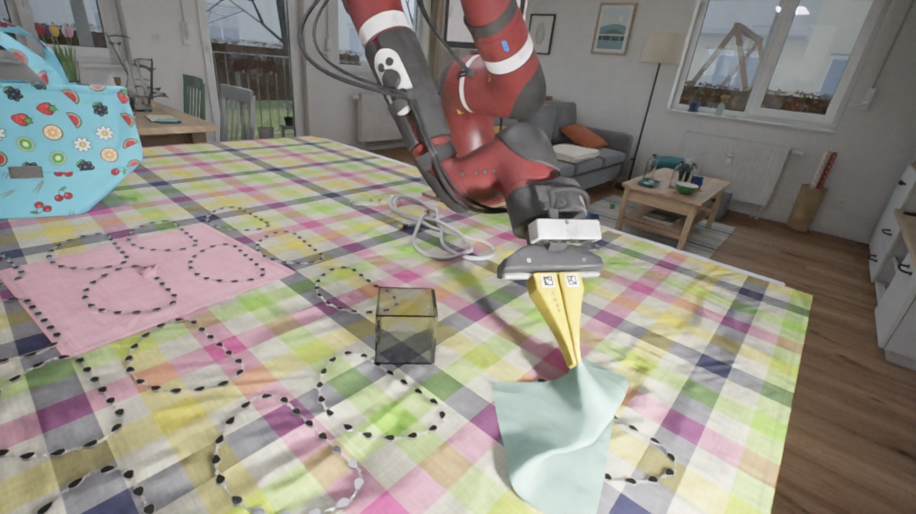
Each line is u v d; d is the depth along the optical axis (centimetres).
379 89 66.6
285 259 81.7
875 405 173.4
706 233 353.9
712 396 56.5
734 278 92.2
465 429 47.8
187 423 45.2
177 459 41.3
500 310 71.7
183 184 117.3
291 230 94.8
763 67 395.5
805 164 382.8
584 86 496.7
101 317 60.2
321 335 61.1
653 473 44.6
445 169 67.8
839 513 126.8
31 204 89.2
